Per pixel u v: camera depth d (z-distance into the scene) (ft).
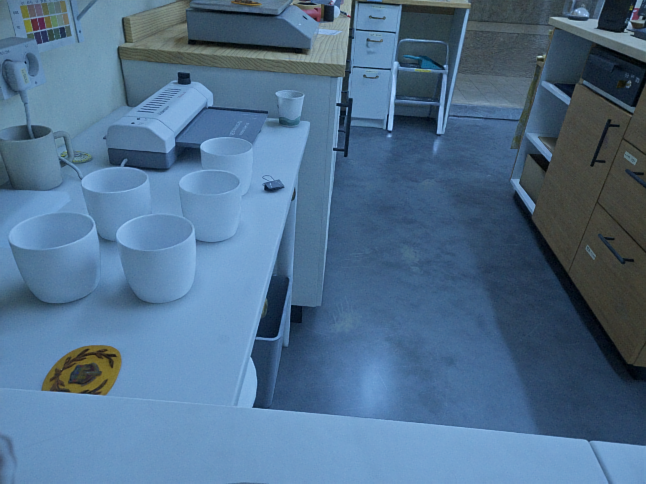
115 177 2.434
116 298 1.979
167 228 2.078
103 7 3.770
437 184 9.102
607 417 4.670
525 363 5.210
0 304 1.910
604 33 6.050
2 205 2.525
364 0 10.247
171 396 1.577
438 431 1.019
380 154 10.262
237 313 1.943
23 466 0.904
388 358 5.140
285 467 0.928
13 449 0.931
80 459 0.920
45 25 3.076
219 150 2.901
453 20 11.477
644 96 5.011
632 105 5.218
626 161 5.210
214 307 1.966
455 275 6.550
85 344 1.752
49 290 1.869
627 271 5.030
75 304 1.934
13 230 1.871
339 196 8.412
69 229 2.047
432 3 10.204
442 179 9.318
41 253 1.774
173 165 3.153
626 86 5.322
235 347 1.781
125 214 2.256
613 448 1.014
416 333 5.504
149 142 2.955
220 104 4.233
